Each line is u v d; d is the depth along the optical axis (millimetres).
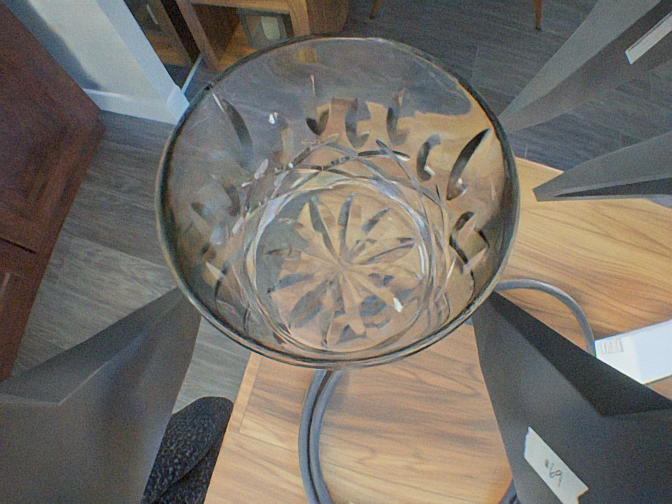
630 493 51
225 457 308
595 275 324
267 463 305
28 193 994
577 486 64
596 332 313
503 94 1219
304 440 301
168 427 555
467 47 1268
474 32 1282
